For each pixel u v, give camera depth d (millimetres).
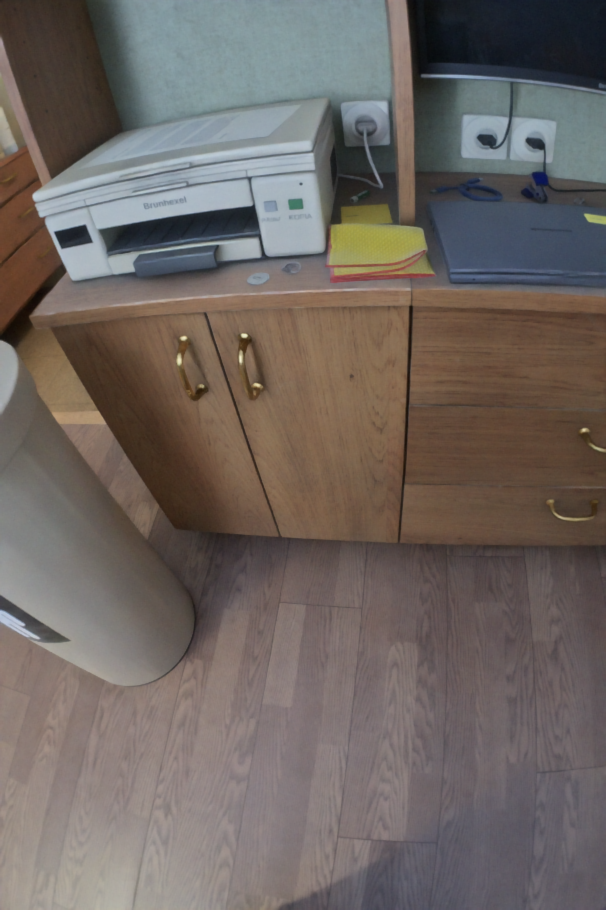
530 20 462
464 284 526
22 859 695
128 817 778
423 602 1026
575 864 595
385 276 545
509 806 713
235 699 938
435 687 899
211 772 838
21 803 790
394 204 699
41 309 641
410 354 658
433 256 576
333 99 712
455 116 701
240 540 1196
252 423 796
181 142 566
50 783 826
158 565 918
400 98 481
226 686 958
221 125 605
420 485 869
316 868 690
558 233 549
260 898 655
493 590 1016
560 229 556
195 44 646
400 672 932
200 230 612
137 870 699
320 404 738
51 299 656
